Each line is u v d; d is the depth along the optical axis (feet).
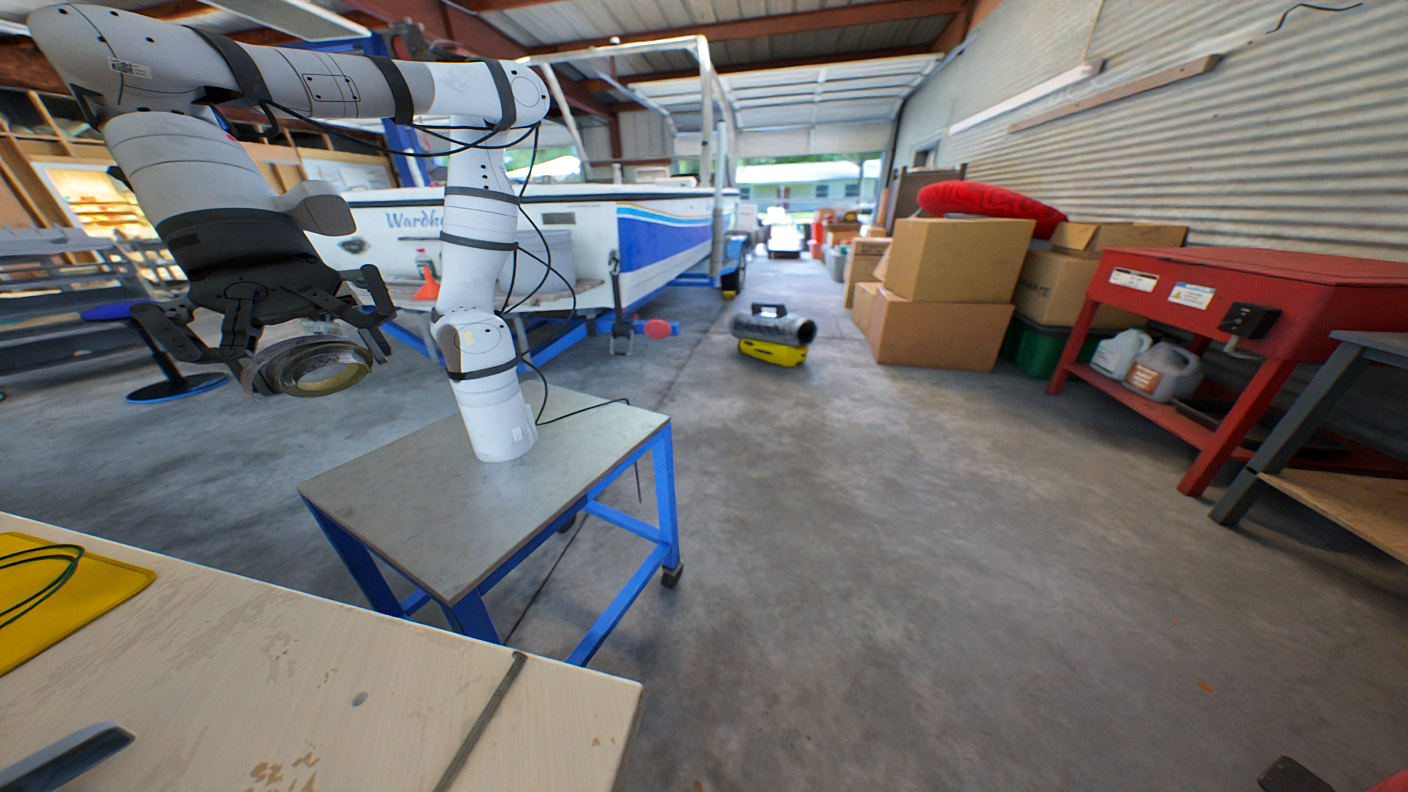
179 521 4.041
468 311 1.853
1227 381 5.358
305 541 3.756
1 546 1.233
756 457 4.834
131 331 8.648
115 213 26.155
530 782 0.706
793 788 2.098
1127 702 2.419
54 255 8.881
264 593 1.070
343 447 5.247
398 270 6.473
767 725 2.353
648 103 21.414
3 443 5.538
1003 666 2.620
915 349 7.157
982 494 4.142
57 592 1.076
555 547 3.623
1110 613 2.935
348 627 0.977
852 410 5.862
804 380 6.885
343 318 1.033
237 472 4.790
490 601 3.138
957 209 7.451
